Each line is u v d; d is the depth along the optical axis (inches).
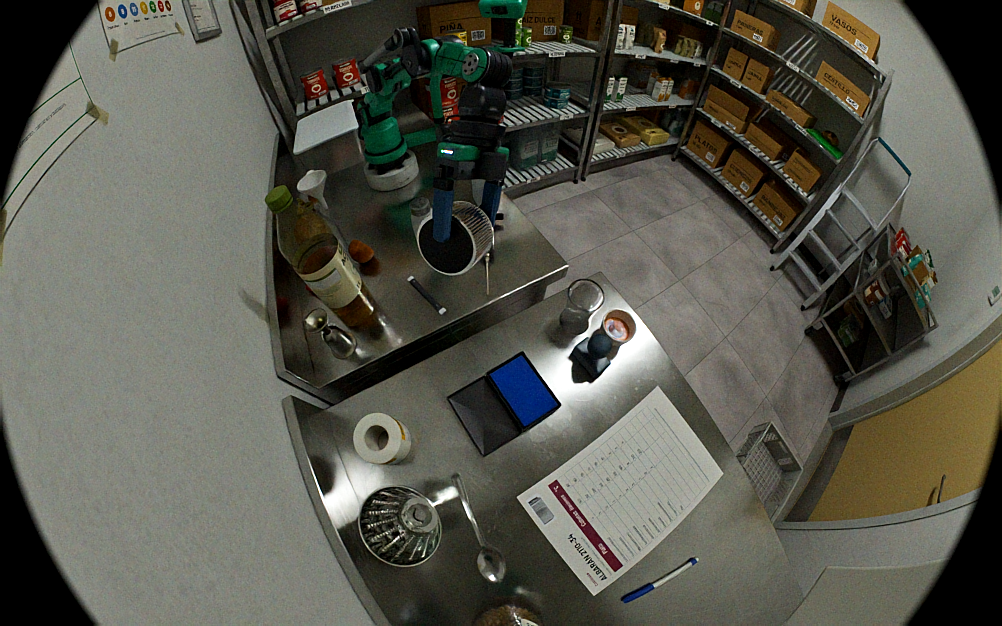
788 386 50.94
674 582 12.03
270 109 30.83
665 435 16.88
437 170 10.88
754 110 60.52
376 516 12.52
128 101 3.69
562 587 12.65
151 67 4.49
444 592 12.51
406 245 24.34
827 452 39.83
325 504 11.63
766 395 50.47
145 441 4.18
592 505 15.07
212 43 11.27
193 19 6.51
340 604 8.06
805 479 39.54
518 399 17.79
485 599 12.35
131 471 3.11
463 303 21.62
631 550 13.49
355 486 15.46
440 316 21.12
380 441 16.93
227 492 6.80
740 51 47.99
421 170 29.57
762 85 47.24
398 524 13.92
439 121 26.51
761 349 55.88
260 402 12.11
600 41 44.55
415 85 49.17
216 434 7.85
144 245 6.26
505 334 20.45
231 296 12.96
